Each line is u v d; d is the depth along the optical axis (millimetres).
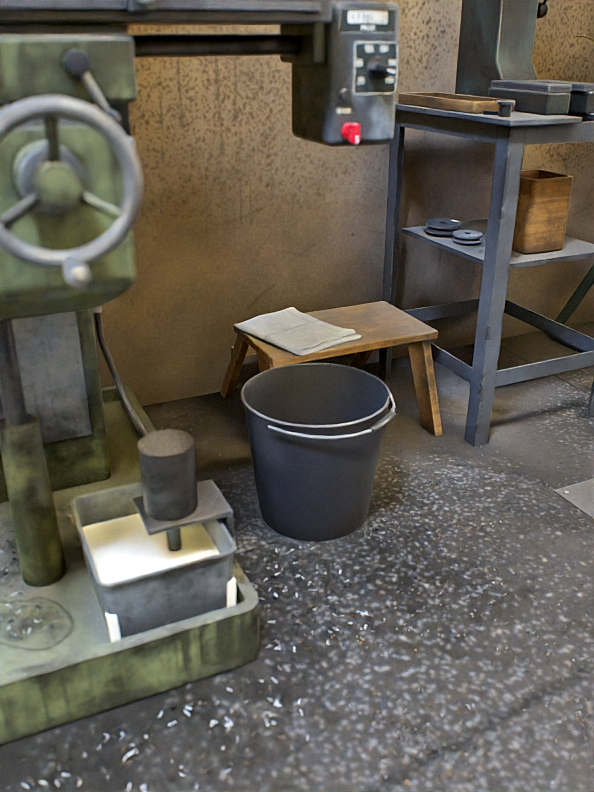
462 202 2151
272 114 1818
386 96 1063
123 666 1056
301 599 1297
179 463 1105
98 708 1068
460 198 2142
